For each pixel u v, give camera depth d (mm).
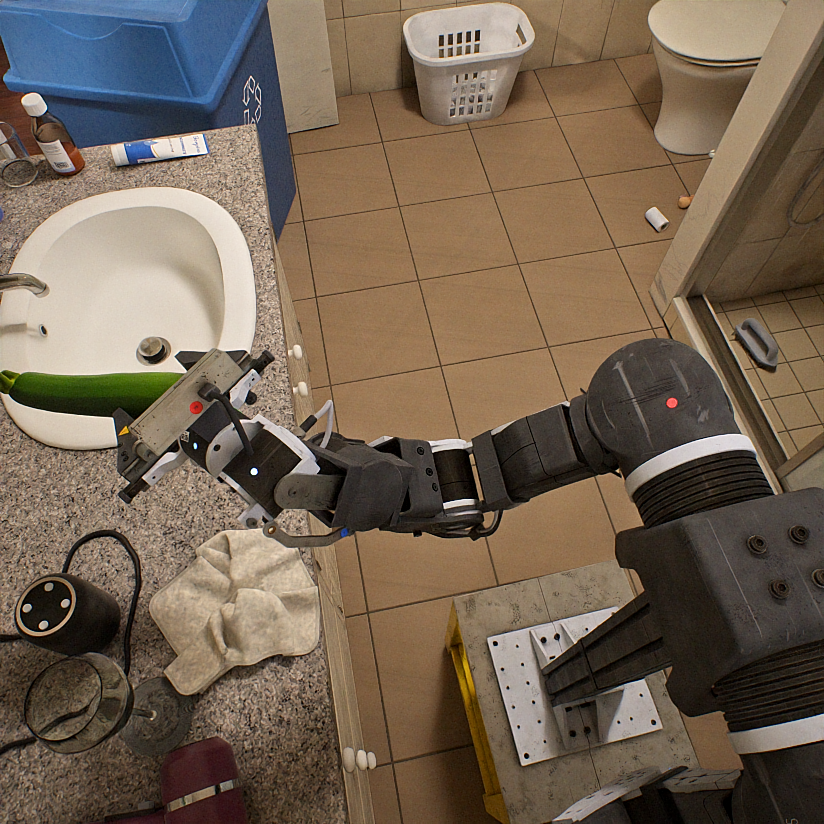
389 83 2547
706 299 1938
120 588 823
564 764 1047
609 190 2300
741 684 435
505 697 1086
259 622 771
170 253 1204
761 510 445
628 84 2573
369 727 1502
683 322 1908
